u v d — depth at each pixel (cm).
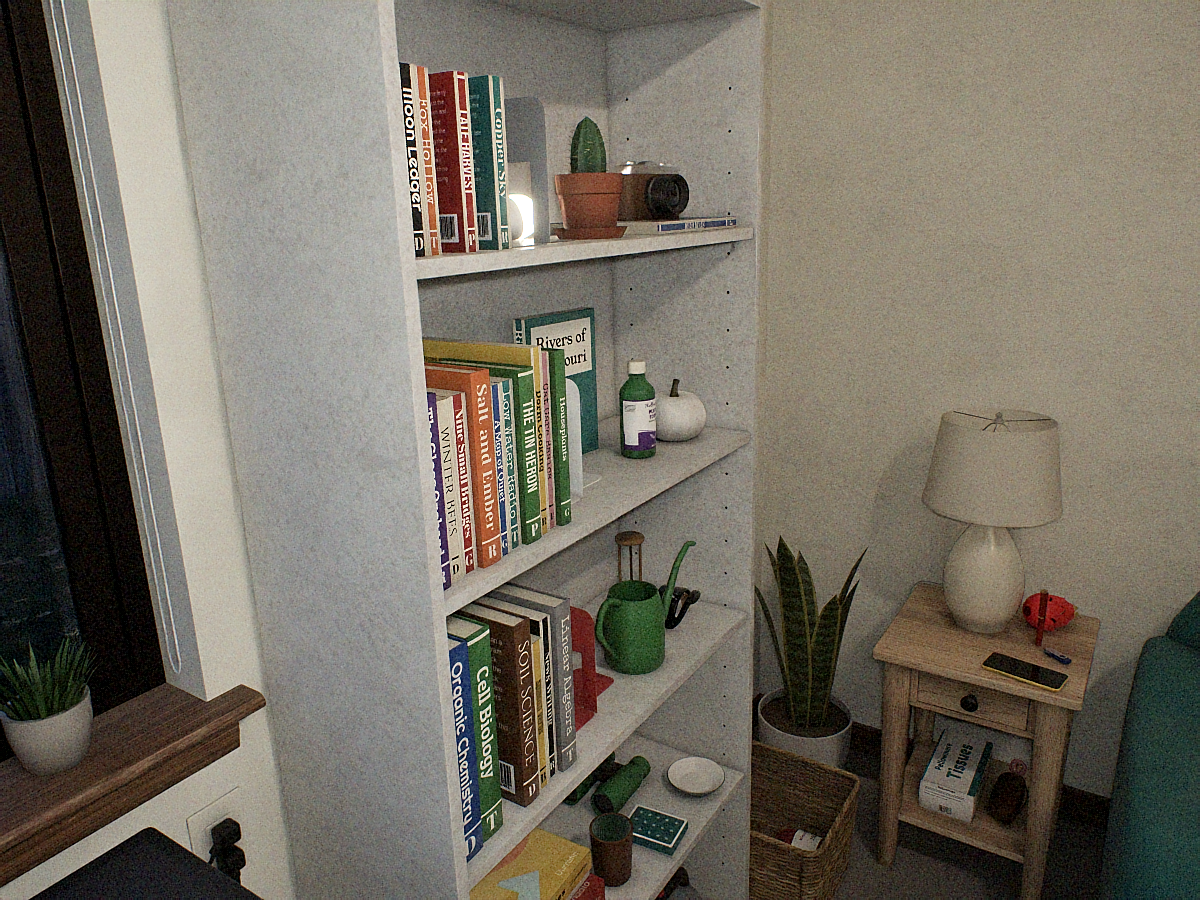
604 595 166.2
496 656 104.5
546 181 99.4
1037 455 173.5
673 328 152.3
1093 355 187.4
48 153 88.1
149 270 89.6
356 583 91.6
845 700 241.0
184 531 96.5
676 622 150.4
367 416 84.3
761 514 240.8
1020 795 194.6
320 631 97.5
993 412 193.9
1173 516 186.2
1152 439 185.0
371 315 80.5
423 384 80.9
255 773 108.5
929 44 190.6
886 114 198.9
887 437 216.8
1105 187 178.9
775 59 209.9
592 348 136.2
